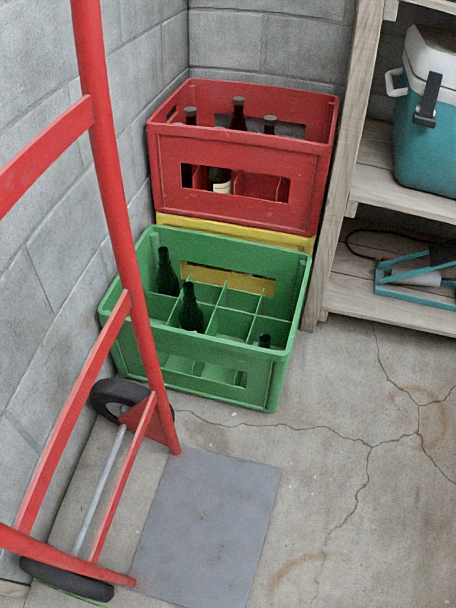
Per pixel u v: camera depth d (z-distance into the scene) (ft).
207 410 3.551
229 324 3.835
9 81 1.570
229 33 3.279
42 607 2.405
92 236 2.810
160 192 3.505
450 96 2.223
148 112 3.131
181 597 2.559
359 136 2.478
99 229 2.885
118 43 2.351
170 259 3.858
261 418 3.520
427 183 2.800
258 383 3.230
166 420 2.746
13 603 2.383
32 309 2.285
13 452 2.273
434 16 2.675
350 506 3.046
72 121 1.071
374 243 4.271
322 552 2.817
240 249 3.560
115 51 2.360
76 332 2.885
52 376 2.653
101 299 3.178
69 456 3.050
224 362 3.122
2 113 1.611
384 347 3.977
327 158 2.922
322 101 3.495
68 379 2.883
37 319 2.356
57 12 1.664
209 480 3.153
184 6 3.072
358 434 3.431
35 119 1.864
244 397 3.451
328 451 3.341
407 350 3.958
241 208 3.473
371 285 3.916
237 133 2.925
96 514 2.945
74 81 2.061
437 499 3.045
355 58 2.089
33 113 1.831
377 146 3.268
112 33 2.235
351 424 3.489
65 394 2.872
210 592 2.594
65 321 2.703
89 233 2.759
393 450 3.335
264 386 3.242
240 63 3.499
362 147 3.239
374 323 4.147
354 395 3.662
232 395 3.475
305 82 3.512
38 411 2.532
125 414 2.920
